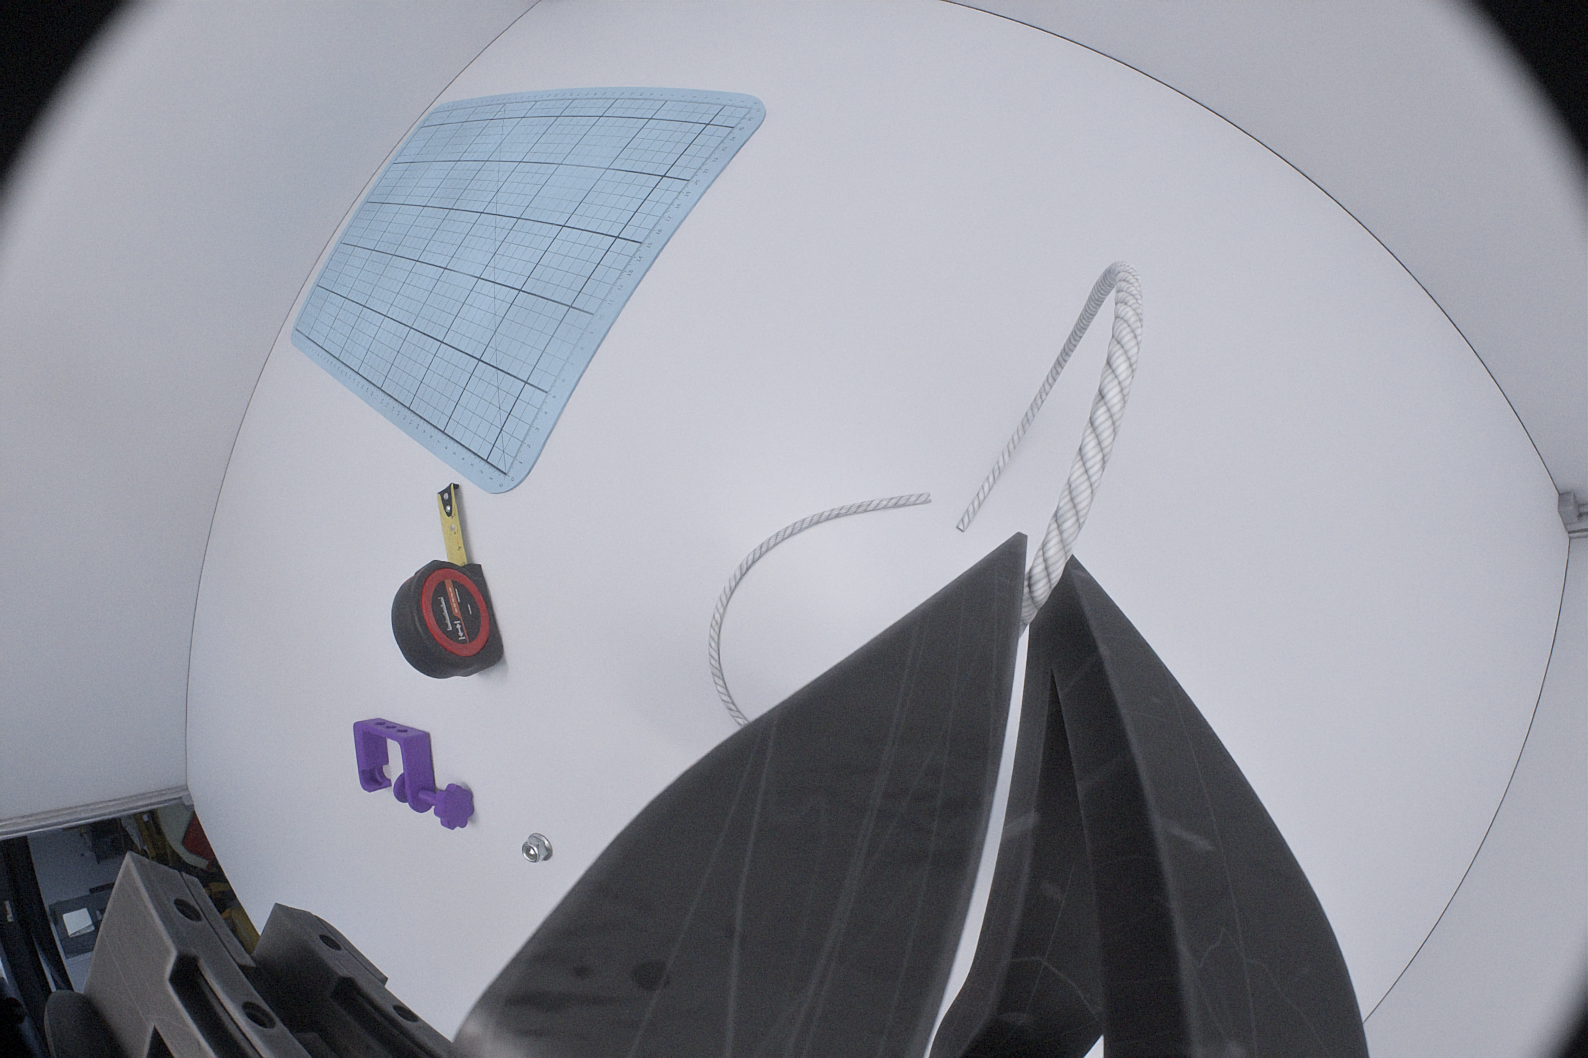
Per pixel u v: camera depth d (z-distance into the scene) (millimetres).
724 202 244
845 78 233
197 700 383
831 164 233
